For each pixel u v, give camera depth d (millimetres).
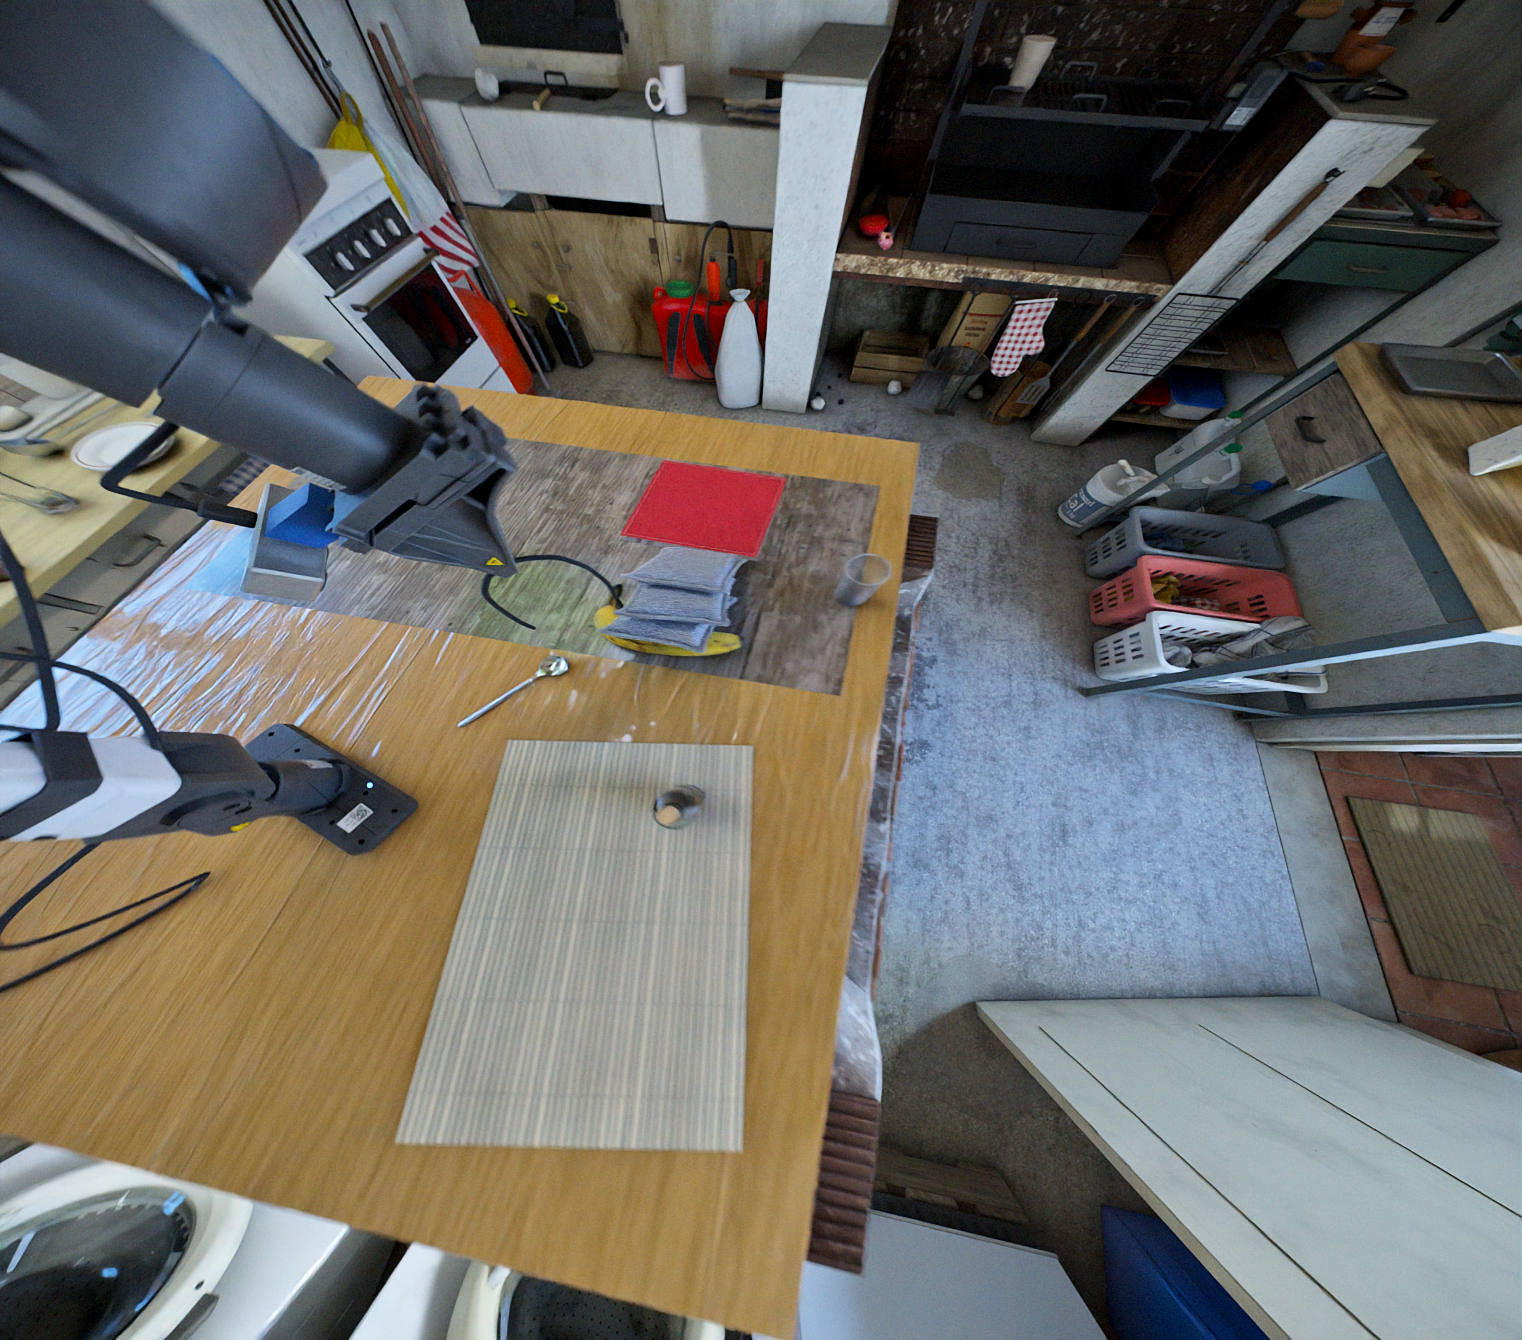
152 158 100
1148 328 1439
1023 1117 971
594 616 444
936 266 1381
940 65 1282
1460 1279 496
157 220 107
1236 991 1077
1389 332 1313
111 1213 609
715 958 331
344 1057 305
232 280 118
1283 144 1080
